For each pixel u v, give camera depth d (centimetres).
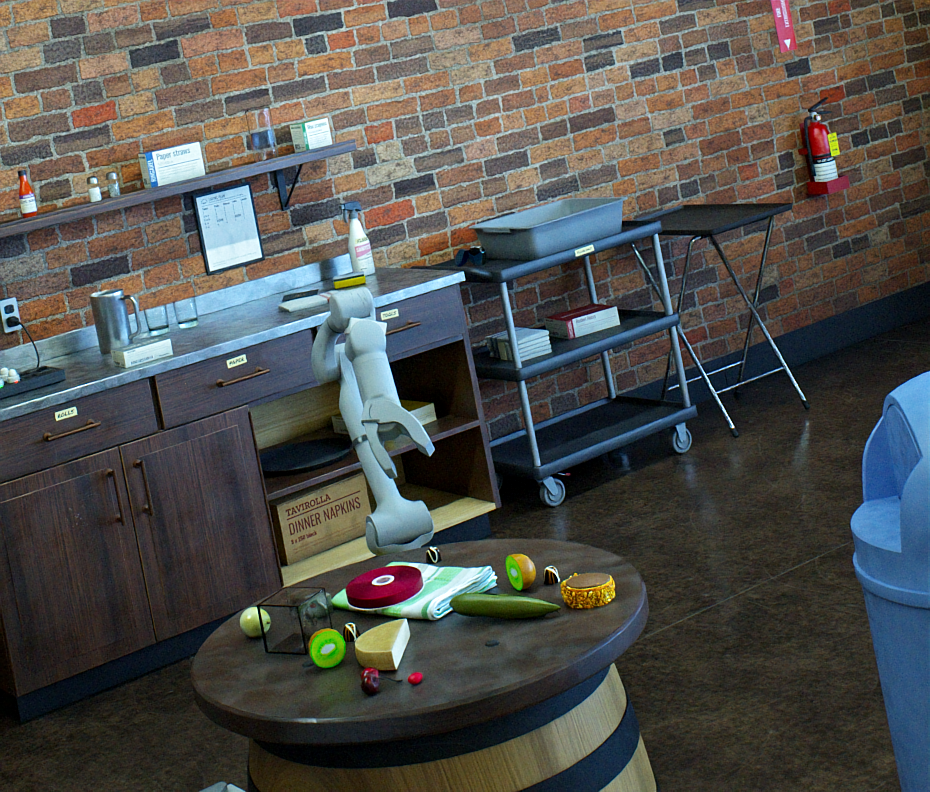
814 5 802.7
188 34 639.9
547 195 715.4
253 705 260.6
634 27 747.3
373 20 681.0
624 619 266.3
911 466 313.8
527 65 716.6
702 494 623.6
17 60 605.7
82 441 541.4
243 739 487.6
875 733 420.2
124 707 527.9
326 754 259.6
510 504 654.9
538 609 272.6
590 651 257.3
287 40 660.7
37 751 507.1
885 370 740.6
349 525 608.3
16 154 602.3
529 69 716.9
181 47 638.0
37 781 486.0
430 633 275.9
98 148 617.8
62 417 538.8
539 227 652.7
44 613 529.8
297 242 654.6
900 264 814.8
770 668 468.0
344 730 249.4
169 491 554.1
